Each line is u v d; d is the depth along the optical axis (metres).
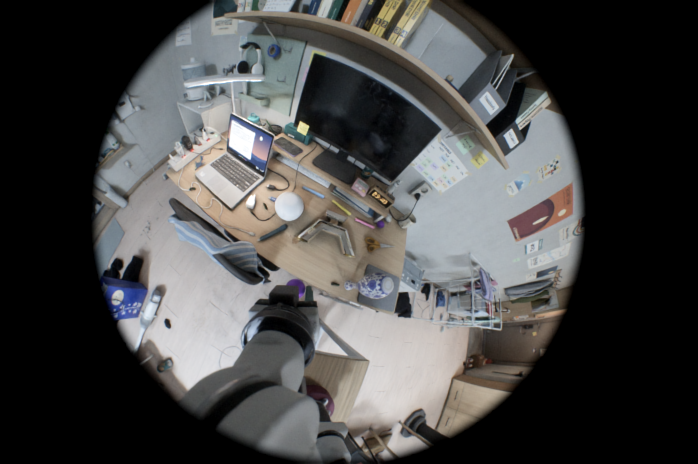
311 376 0.274
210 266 0.806
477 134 0.307
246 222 0.466
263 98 0.553
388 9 0.109
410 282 0.910
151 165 0.700
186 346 0.410
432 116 0.398
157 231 0.641
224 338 0.602
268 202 0.541
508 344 0.924
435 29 0.148
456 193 0.592
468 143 0.392
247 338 0.079
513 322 1.095
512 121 0.154
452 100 0.243
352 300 0.489
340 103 0.401
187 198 0.907
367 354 0.927
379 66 0.331
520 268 0.648
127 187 0.464
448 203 0.661
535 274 0.557
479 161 0.413
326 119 0.462
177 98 0.608
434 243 0.974
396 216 0.825
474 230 0.691
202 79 0.173
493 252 0.723
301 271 0.472
